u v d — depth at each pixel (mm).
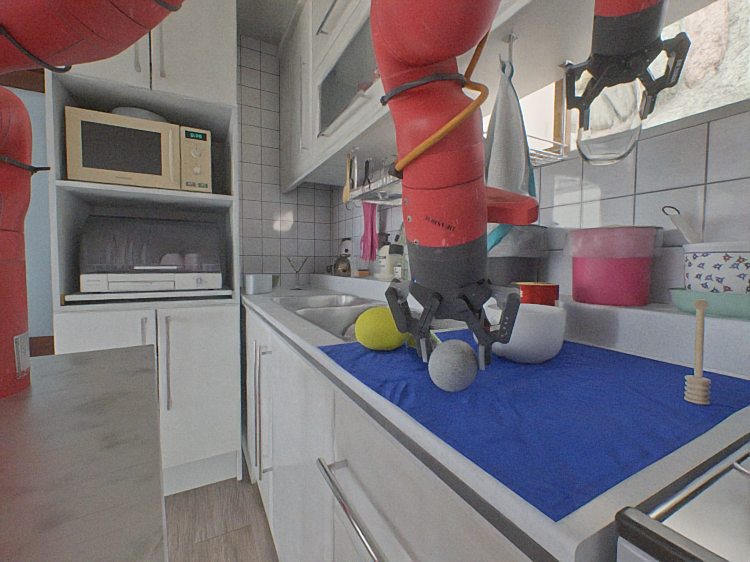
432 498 302
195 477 1443
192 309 1367
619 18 397
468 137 246
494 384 409
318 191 2141
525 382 417
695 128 595
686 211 608
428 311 350
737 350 447
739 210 548
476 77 803
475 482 241
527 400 362
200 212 1806
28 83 1568
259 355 921
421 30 202
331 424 544
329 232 2187
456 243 281
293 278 2089
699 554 152
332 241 2184
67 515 186
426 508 311
